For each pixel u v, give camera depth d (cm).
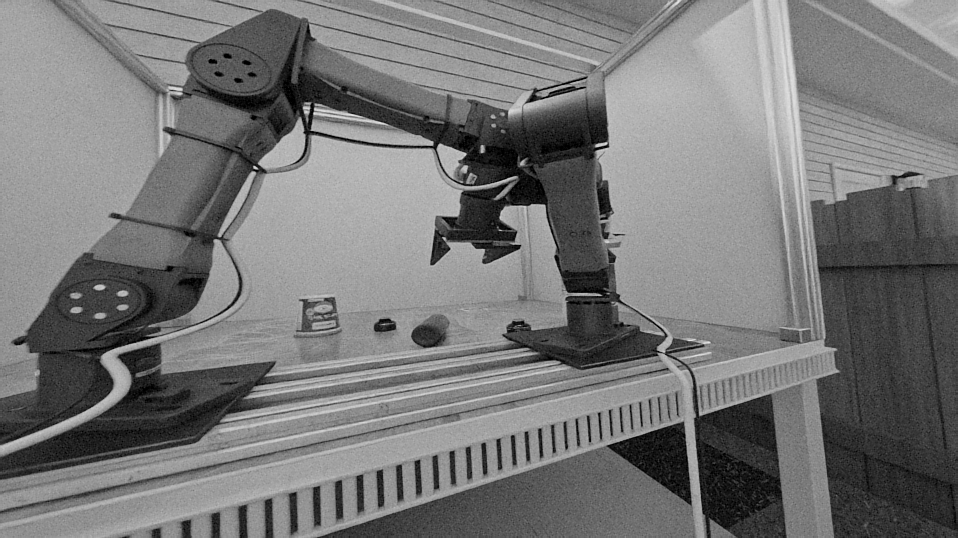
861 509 86.8
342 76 30.1
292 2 120.4
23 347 51.6
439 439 23.1
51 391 21.2
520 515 66.9
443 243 41.3
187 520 16.7
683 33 66.7
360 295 107.6
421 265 116.3
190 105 25.1
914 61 238.4
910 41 222.5
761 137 54.5
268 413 23.1
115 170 72.5
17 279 51.1
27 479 17.2
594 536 61.0
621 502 69.6
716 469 104.3
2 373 44.5
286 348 54.3
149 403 22.1
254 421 21.7
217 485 18.8
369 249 109.7
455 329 67.1
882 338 86.0
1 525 16.0
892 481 85.4
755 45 54.8
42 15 57.0
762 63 51.6
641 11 183.0
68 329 21.0
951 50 238.5
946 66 253.2
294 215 101.7
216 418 21.5
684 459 110.3
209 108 25.5
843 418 93.8
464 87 144.8
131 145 78.0
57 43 59.6
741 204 57.8
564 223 35.7
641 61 76.8
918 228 79.7
